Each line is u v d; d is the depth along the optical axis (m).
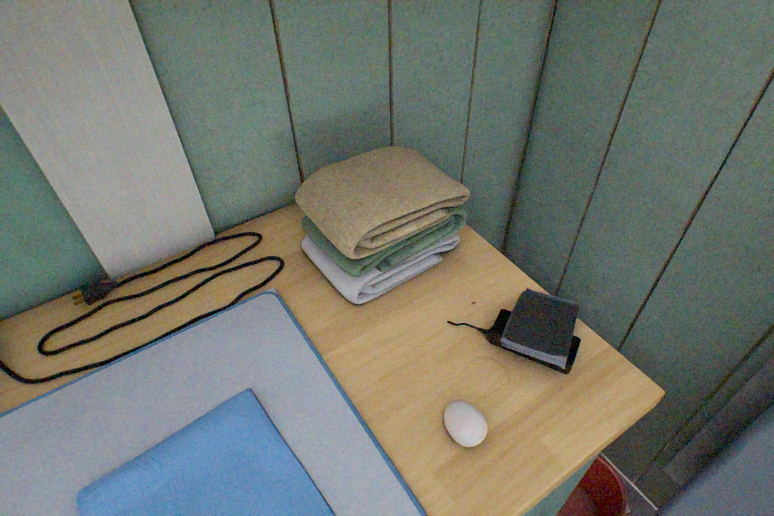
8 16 0.503
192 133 0.702
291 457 0.547
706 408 1.042
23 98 0.552
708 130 0.805
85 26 0.544
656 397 0.599
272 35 0.683
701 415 1.062
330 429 0.572
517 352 0.640
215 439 0.558
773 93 0.707
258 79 0.709
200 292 0.732
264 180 0.819
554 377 0.620
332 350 0.656
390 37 0.794
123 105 0.614
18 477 0.541
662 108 0.854
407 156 0.723
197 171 0.742
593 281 1.170
